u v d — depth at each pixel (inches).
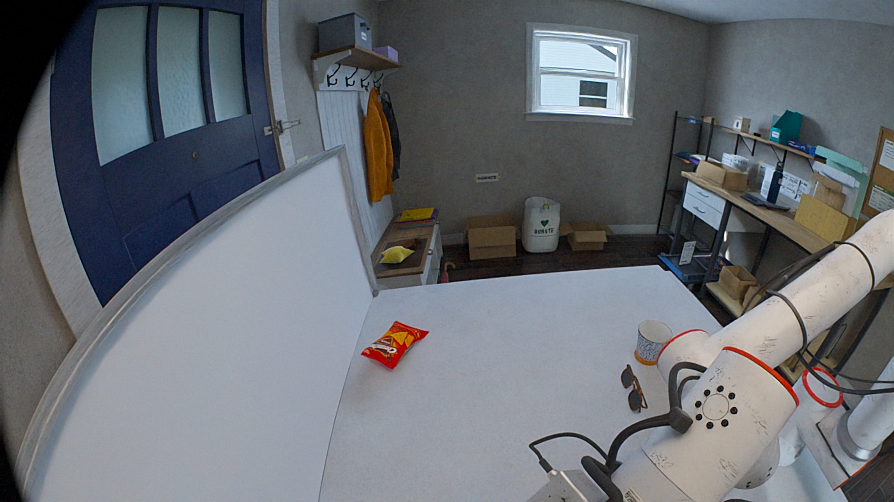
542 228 111.03
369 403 28.64
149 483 5.54
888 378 10.96
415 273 71.41
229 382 13.34
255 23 20.64
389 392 29.91
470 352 34.79
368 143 70.32
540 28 79.34
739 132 75.96
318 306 26.68
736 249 101.87
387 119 77.97
